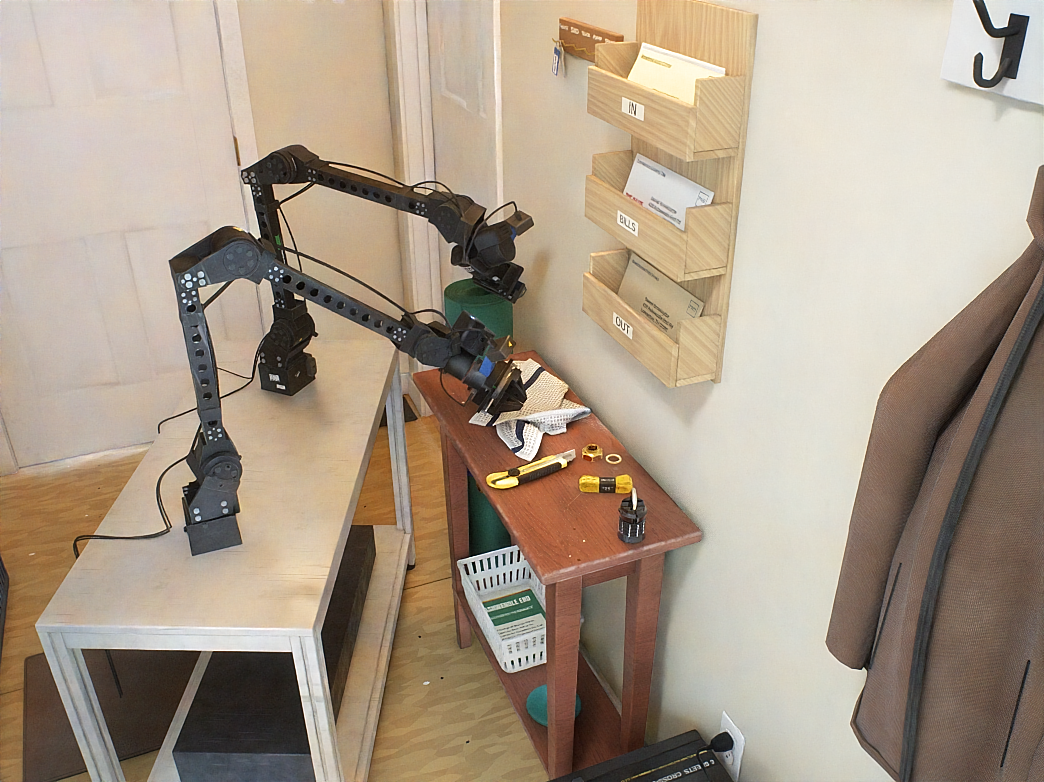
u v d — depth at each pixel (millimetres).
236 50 2875
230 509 1673
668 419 1706
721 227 1372
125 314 3130
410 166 3065
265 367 2175
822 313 1238
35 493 3111
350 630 2238
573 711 1794
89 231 2967
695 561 1713
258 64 2933
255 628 1519
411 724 2266
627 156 1610
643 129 1392
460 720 2276
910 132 1031
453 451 2172
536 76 1962
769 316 1351
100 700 2323
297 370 2185
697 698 1813
